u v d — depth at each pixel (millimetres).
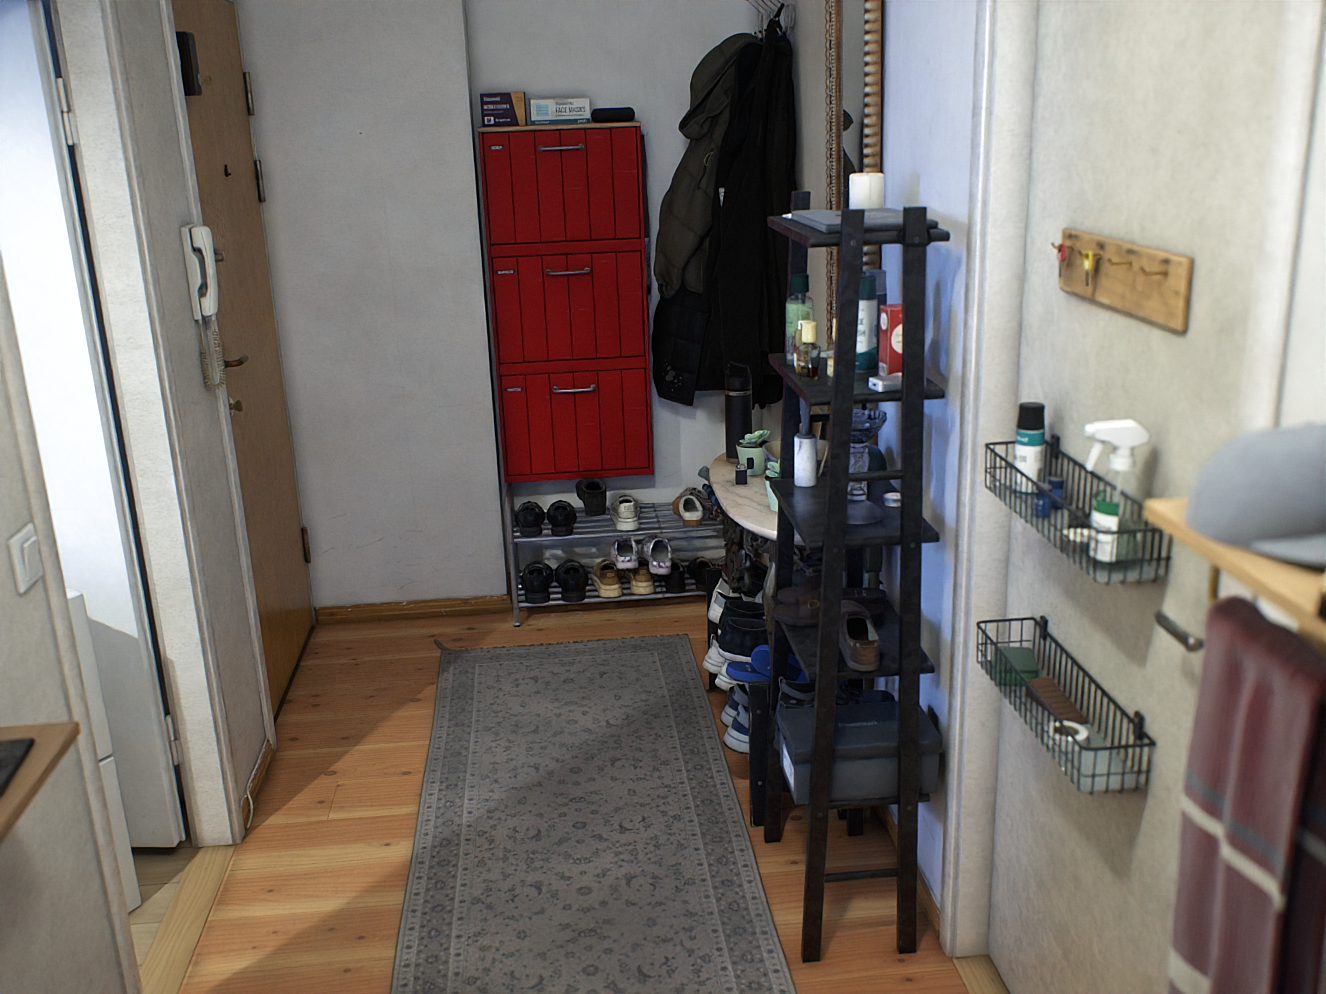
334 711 3794
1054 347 2071
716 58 3981
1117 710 1919
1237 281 1513
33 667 2010
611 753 3483
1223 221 1536
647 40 4176
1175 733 1739
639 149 4106
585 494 4198
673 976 2595
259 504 3713
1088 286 1899
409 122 3978
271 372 3986
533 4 4111
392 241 4083
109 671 2916
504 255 4169
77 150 2611
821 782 2501
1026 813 2333
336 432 4255
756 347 3761
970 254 2214
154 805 3021
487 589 4475
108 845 2245
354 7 3862
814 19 3364
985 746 2465
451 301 4158
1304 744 1064
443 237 4094
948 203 2360
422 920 2802
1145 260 1715
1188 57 1594
